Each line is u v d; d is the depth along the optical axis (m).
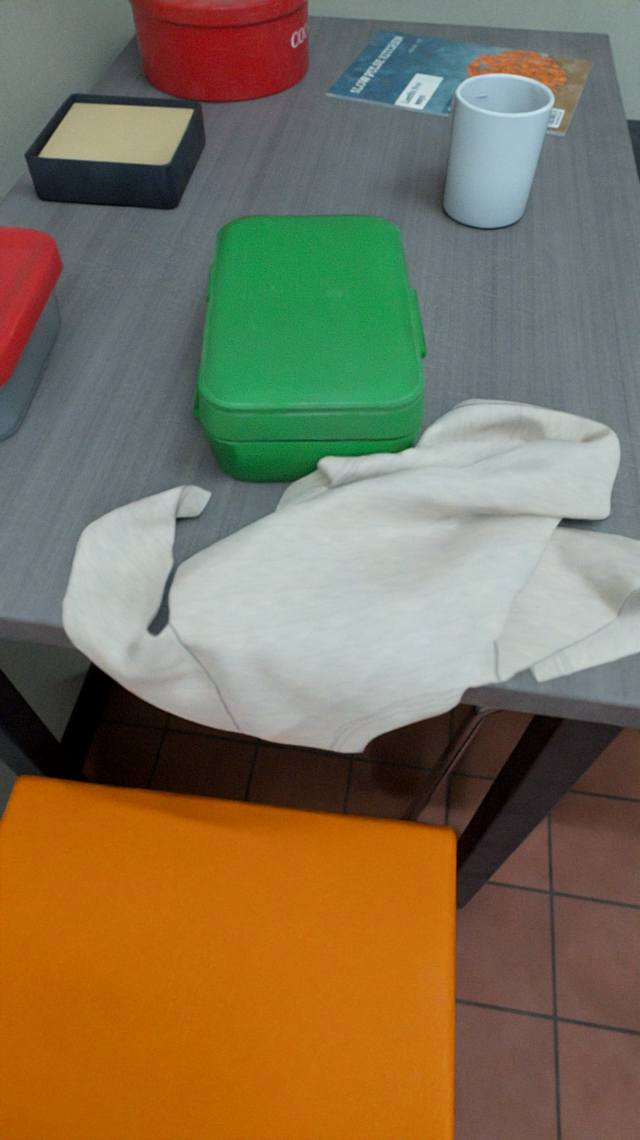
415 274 0.599
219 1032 0.532
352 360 0.419
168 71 0.776
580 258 0.614
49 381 0.519
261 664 0.391
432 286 0.589
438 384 0.519
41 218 0.647
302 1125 0.500
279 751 1.124
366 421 0.413
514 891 1.007
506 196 0.614
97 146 0.656
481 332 0.554
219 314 0.445
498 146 0.579
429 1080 0.516
